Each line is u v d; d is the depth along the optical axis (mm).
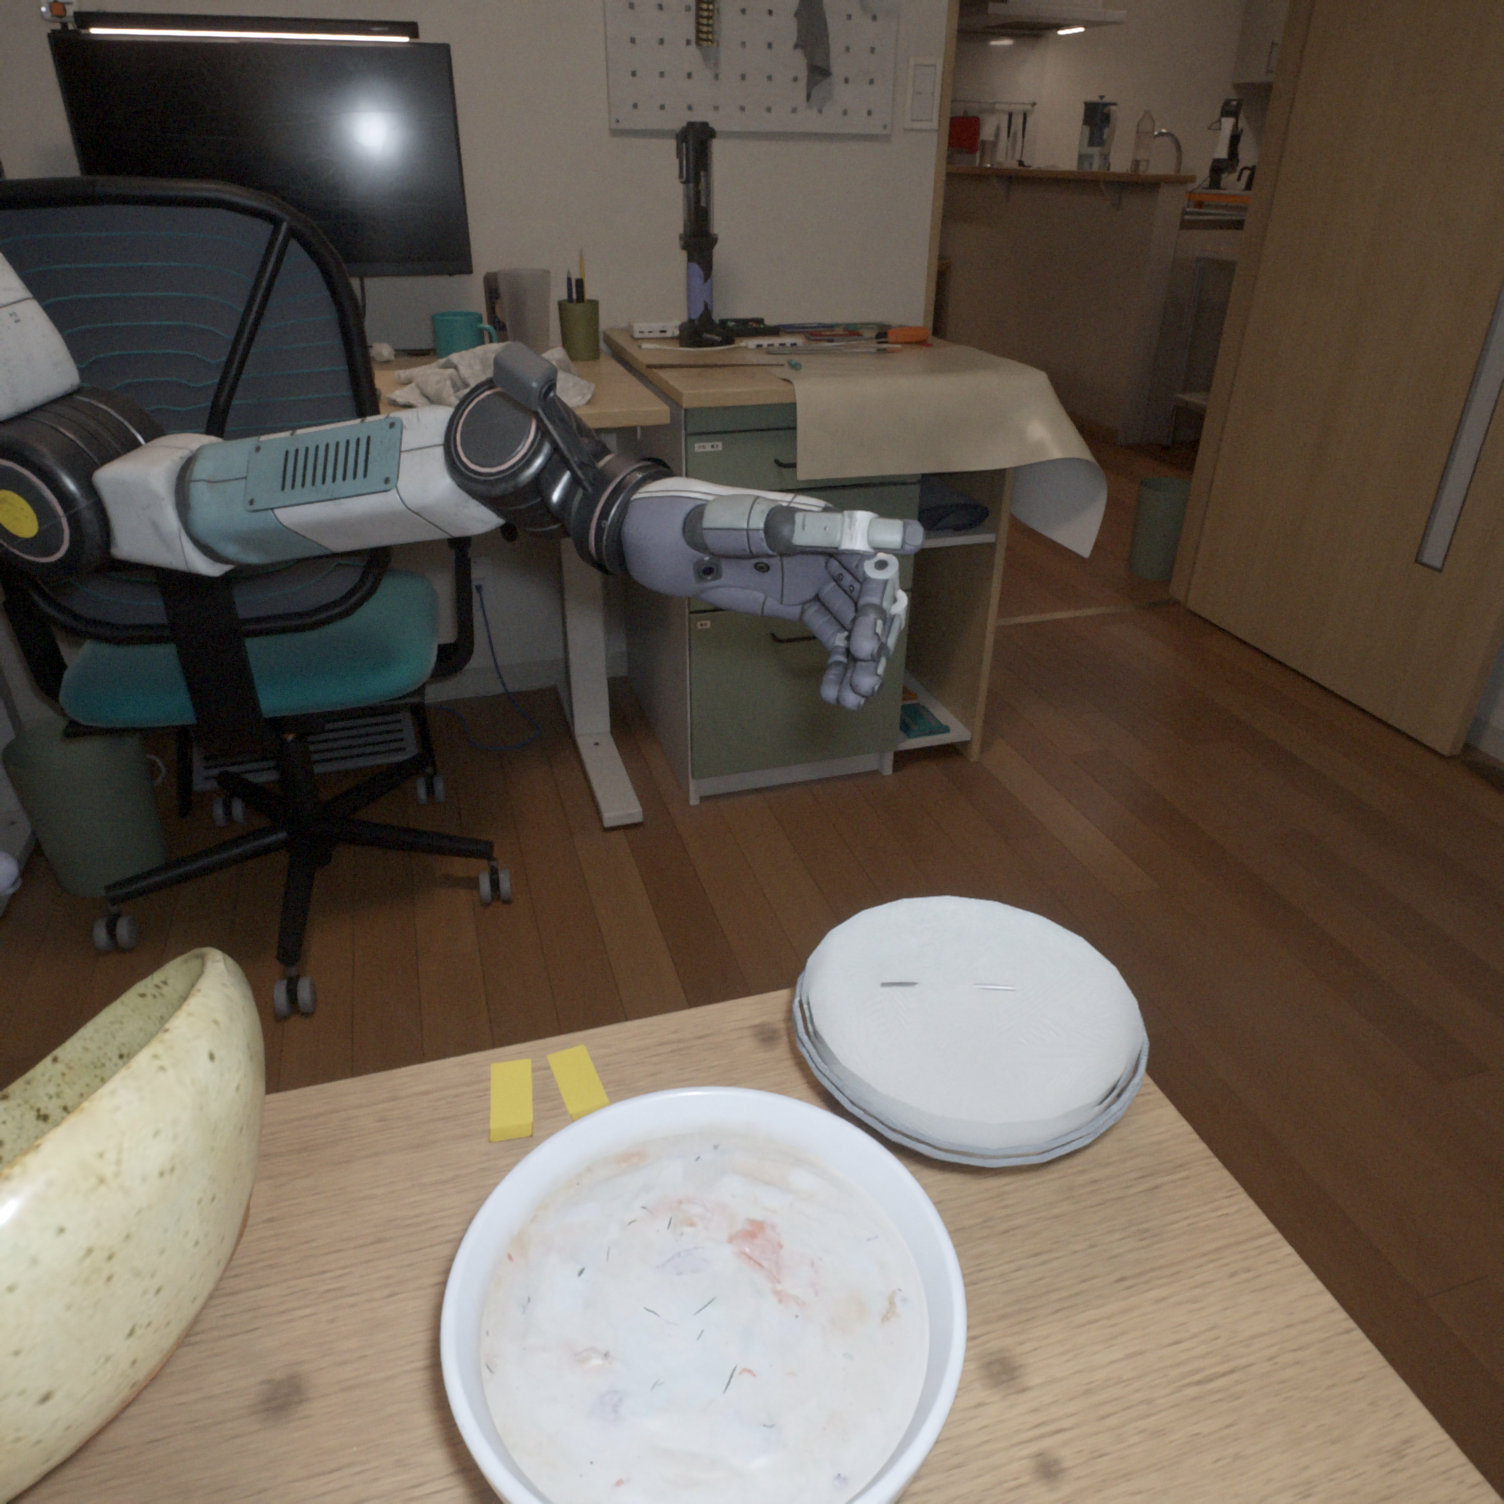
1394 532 2191
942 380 1668
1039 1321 325
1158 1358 315
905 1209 295
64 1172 219
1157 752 2169
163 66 1505
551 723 2242
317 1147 378
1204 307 4277
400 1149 378
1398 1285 1145
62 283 1057
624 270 2046
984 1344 318
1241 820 1951
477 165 1891
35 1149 219
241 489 615
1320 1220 1215
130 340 1099
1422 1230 1204
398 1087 403
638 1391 256
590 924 1666
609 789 1939
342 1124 387
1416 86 2001
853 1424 250
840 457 1651
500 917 1678
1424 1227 1208
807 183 2071
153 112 1526
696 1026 433
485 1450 233
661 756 2127
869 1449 245
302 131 1590
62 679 1462
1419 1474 287
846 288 2189
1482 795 2039
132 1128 232
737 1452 244
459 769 2072
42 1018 1468
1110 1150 382
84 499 627
